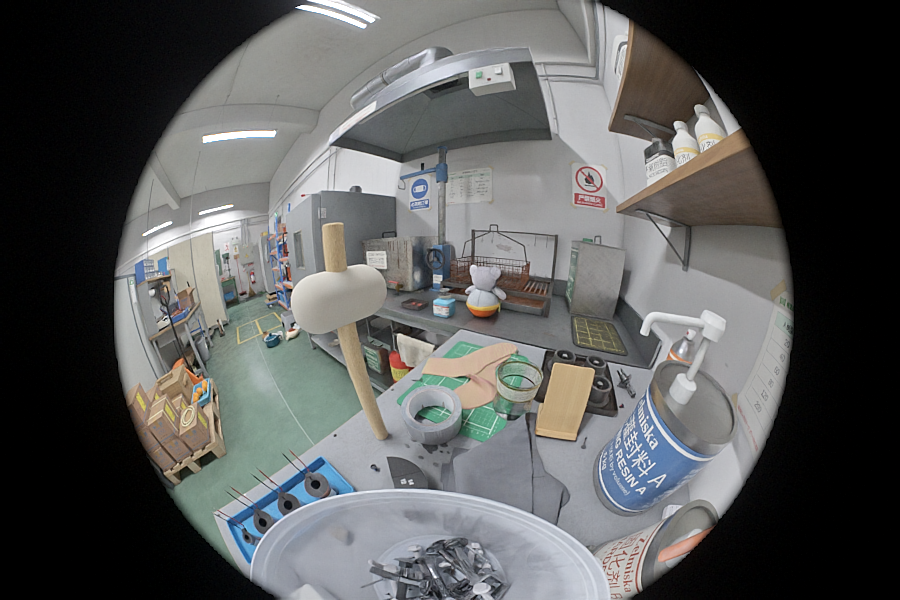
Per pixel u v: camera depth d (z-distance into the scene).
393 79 0.702
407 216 1.503
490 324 0.735
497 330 0.688
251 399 0.981
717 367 0.115
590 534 0.089
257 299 3.778
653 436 0.104
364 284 0.193
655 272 0.456
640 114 0.158
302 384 1.333
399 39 0.601
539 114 0.672
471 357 0.518
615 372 0.416
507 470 0.215
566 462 0.222
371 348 1.321
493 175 1.077
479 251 1.309
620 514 0.094
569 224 0.963
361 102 0.906
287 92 0.814
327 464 0.207
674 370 0.144
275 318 2.627
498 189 1.098
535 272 1.166
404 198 1.460
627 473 0.116
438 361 0.505
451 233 1.366
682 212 0.179
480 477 0.207
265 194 3.690
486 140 0.981
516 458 0.233
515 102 0.684
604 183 0.757
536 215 1.045
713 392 0.075
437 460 0.252
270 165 2.725
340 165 1.731
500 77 0.311
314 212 0.929
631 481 0.104
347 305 0.177
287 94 0.855
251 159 1.961
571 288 0.855
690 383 0.091
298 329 2.214
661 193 0.165
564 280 1.072
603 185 0.765
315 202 0.911
